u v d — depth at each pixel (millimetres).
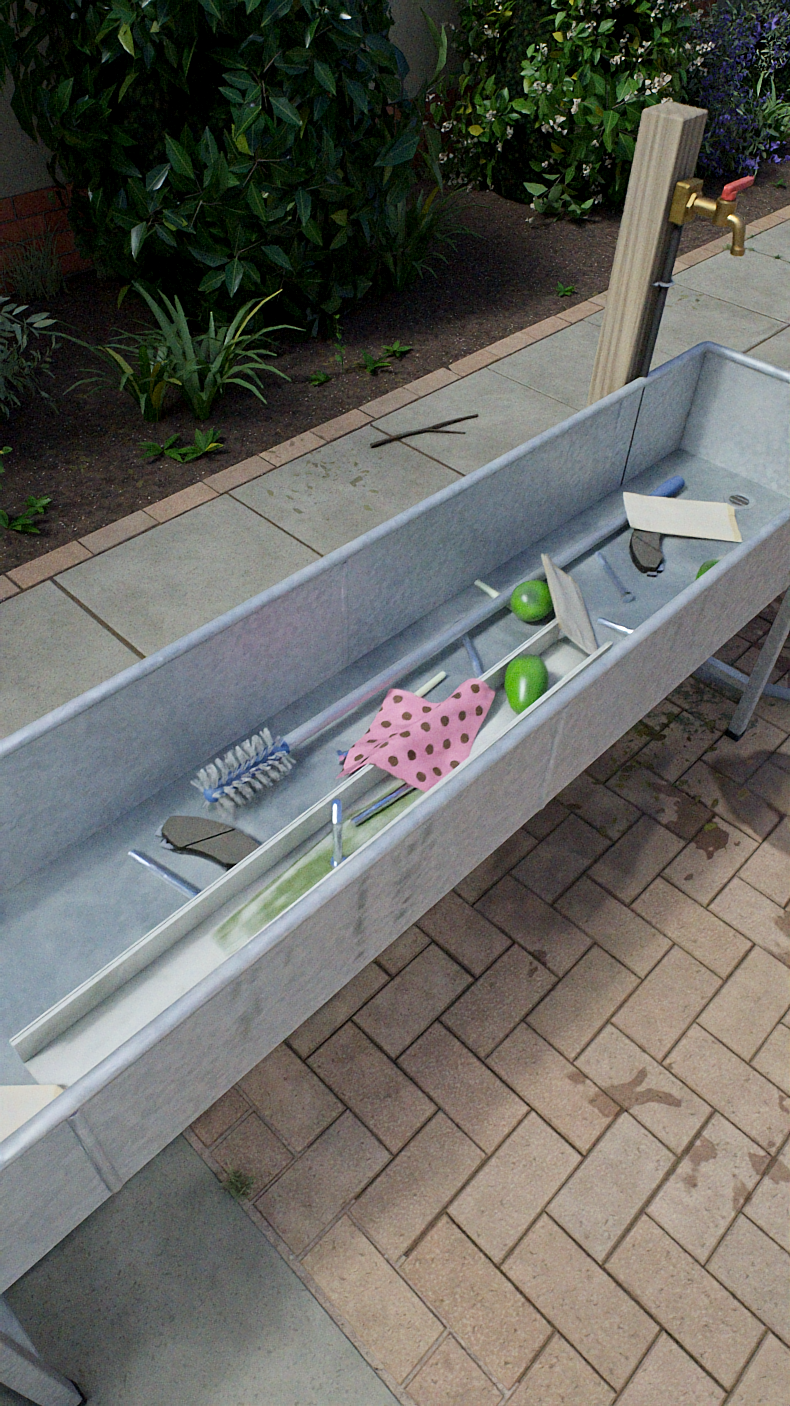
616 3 3906
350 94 2850
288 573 2531
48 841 1197
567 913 1814
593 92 3972
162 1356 1302
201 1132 1511
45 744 1103
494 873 1874
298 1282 1369
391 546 1407
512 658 1433
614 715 1328
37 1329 1321
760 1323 1349
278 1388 1280
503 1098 1562
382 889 1043
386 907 1081
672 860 1914
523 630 1567
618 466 1829
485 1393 1283
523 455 1534
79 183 3578
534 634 1560
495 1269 1387
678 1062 1612
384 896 1058
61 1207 883
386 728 1401
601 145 4245
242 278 3141
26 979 1106
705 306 3826
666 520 1762
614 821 1969
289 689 1411
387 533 1371
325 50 2812
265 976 940
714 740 2144
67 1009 1041
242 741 1377
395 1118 1537
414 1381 1289
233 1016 935
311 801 1303
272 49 2692
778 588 1631
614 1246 1417
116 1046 1050
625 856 1911
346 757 1346
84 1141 834
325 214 3235
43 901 1181
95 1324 1327
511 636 1555
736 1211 1451
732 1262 1401
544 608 1540
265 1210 1435
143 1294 1354
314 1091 1562
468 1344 1322
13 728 2113
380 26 3141
